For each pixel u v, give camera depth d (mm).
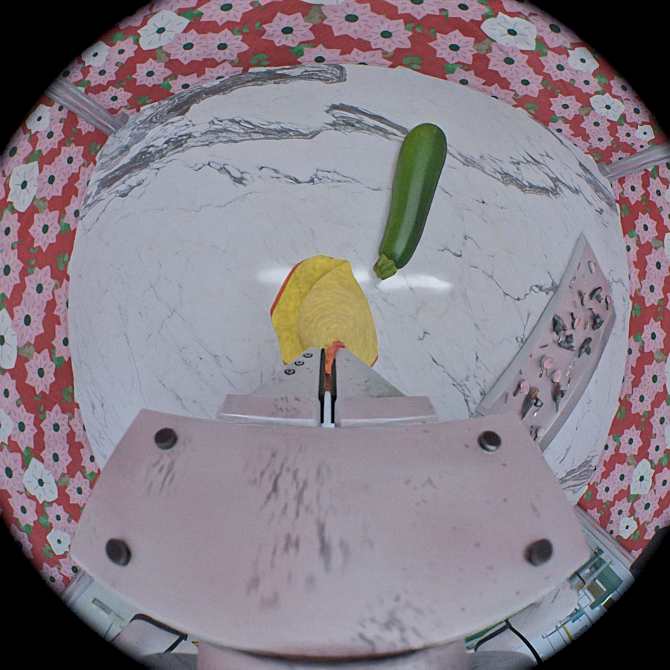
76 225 226
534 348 242
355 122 232
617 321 267
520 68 119
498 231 250
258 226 245
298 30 133
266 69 212
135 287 248
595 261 253
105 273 243
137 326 253
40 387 167
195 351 258
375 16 103
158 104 208
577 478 305
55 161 105
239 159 235
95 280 243
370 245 250
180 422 50
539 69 97
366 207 246
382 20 110
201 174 235
